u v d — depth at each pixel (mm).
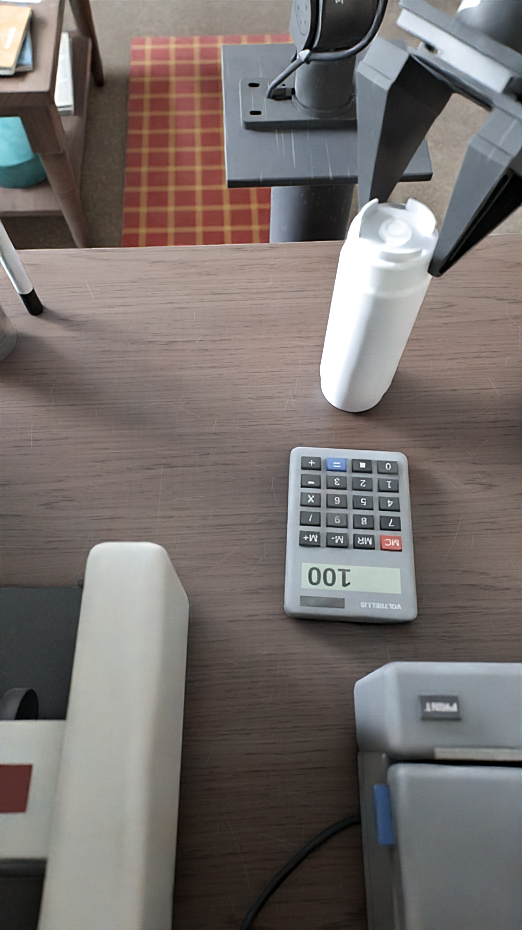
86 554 493
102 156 1729
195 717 443
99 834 284
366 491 501
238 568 488
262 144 690
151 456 529
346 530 485
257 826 415
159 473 522
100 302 597
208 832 414
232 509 509
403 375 564
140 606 326
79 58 1681
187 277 610
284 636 466
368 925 385
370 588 463
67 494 514
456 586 483
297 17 620
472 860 297
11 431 538
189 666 457
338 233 841
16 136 1457
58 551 494
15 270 535
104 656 316
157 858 319
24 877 295
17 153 1435
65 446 532
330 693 450
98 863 279
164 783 340
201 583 483
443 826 303
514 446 534
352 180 676
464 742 324
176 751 391
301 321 589
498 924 288
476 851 299
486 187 323
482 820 304
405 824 304
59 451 530
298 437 537
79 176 1512
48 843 304
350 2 581
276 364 568
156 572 336
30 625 440
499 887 293
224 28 1963
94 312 592
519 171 322
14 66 1169
